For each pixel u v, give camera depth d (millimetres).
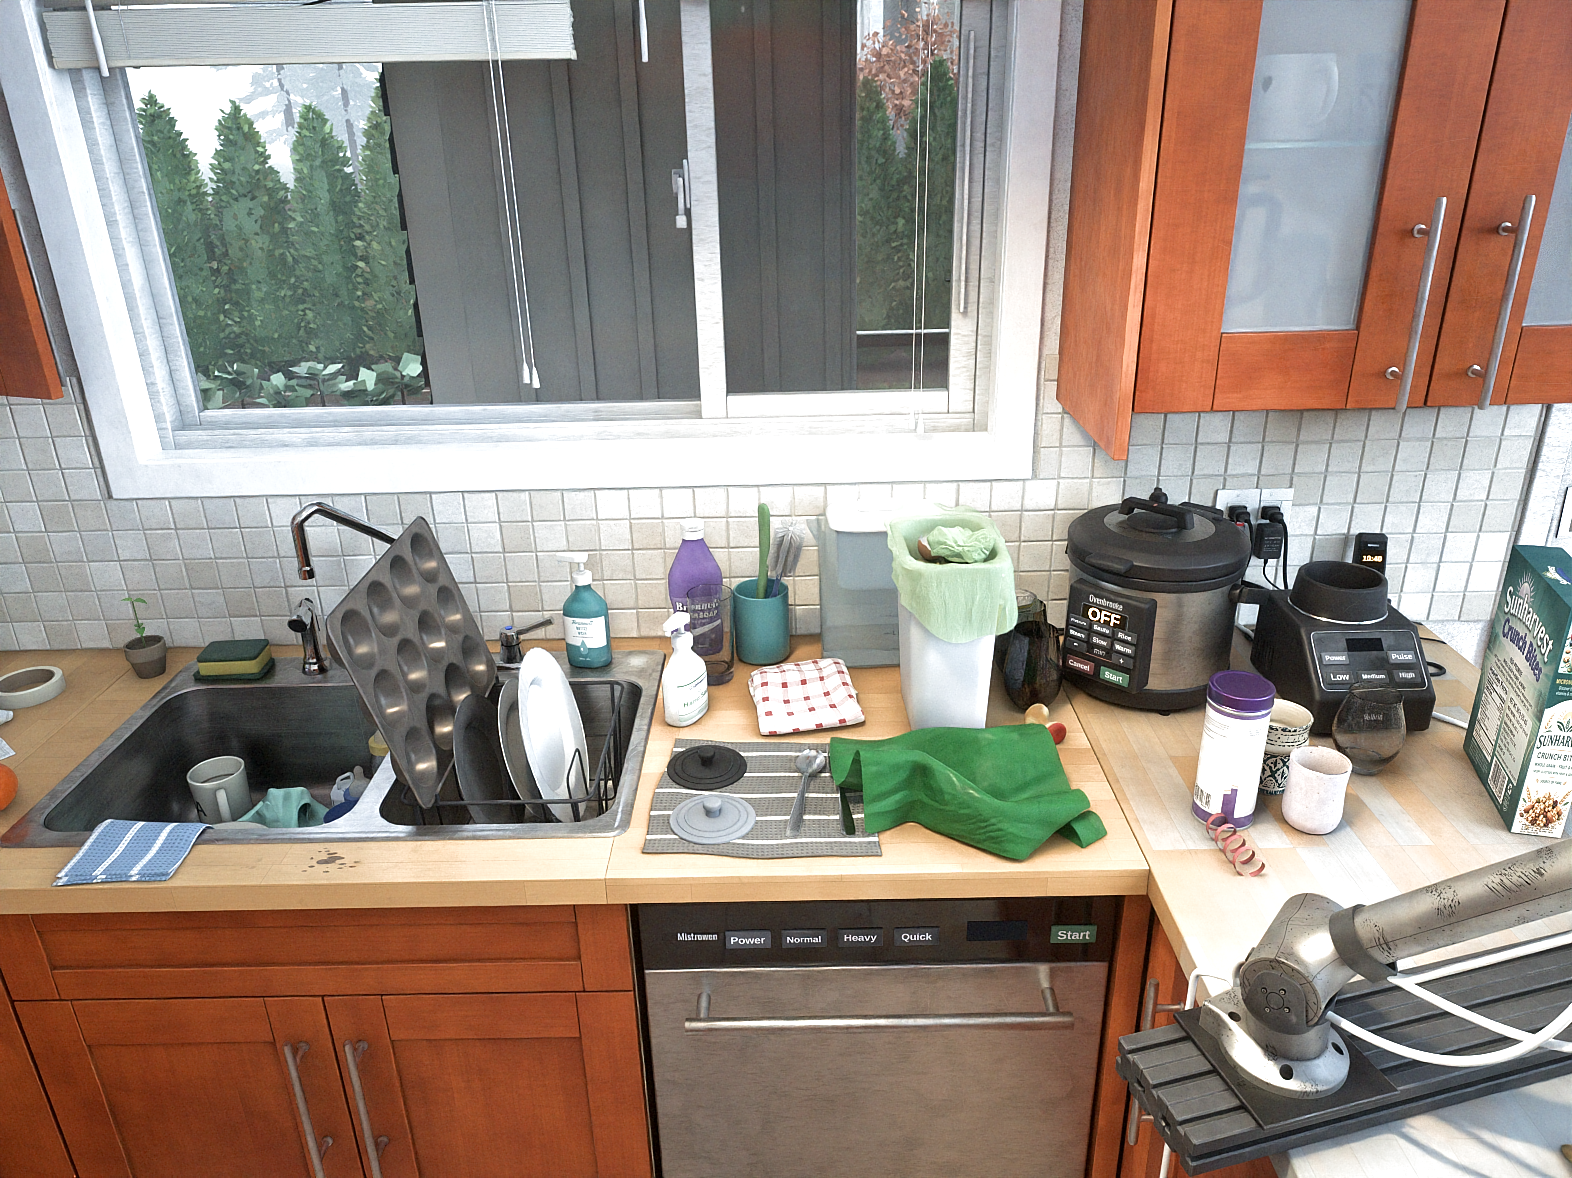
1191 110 1279
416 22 1550
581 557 1745
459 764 1484
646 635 1910
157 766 1714
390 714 1443
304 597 1884
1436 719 1602
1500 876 813
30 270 1579
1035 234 1644
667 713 1628
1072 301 1631
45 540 1846
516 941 1399
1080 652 1638
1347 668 1549
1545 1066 1008
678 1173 1560
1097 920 1383
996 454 1775
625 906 1374
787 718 1608
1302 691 1572
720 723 1641
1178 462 1786
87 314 1694
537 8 1543
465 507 1821
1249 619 1894
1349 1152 950
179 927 1384
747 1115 1516
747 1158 1548
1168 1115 950
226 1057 1476
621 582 1872
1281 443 1776
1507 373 1395
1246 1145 940
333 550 1851
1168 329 1375
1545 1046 814
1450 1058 855
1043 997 1417
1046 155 1601
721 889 1321
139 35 1558
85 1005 1434
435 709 1562
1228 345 1383
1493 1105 990
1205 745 1357
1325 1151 951
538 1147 1538
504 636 1792
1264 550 1808
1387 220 1325
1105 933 1391
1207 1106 948
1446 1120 977
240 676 1799
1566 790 1314
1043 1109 1510
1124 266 1375
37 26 1558
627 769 1527
